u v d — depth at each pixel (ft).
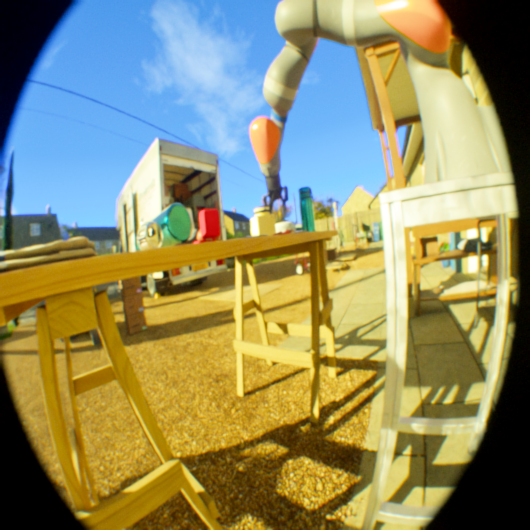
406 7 0.765
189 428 3.137
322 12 1.302
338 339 5.382
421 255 5.178
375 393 3.030
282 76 1.943
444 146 0.917
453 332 3.503
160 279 17.807
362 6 1.081
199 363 5.518
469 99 0.693
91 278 0.642
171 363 5.587
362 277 11.868
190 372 5.071
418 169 15.654
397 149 5.020
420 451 1.625
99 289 7.446
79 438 1.465
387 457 1.012
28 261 0.506
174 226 1.292
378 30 1.105
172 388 4.351
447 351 3.062
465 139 0.754
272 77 1.995
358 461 1.991
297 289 12.445
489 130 0.648
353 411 2.844
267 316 8.624
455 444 1.329
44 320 0.543
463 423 1.205
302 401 3.450
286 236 1.966
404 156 16.691
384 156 10.344
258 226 2.548
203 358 5.796
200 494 1.137
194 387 4.383
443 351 3.138
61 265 0.542
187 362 5.600
